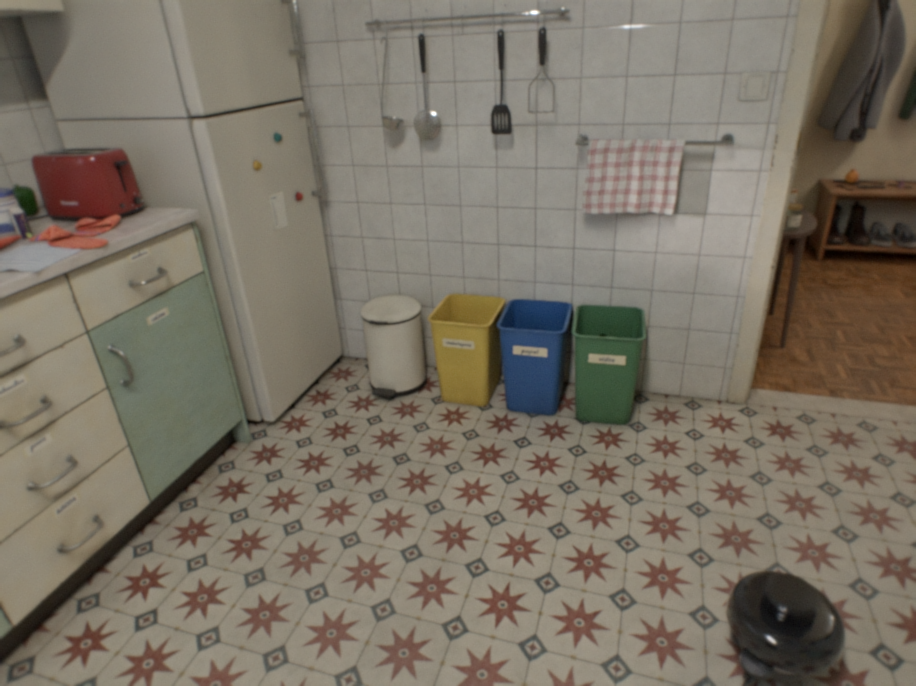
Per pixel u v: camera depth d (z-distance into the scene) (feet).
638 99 6.472
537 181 7.206
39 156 5.664
